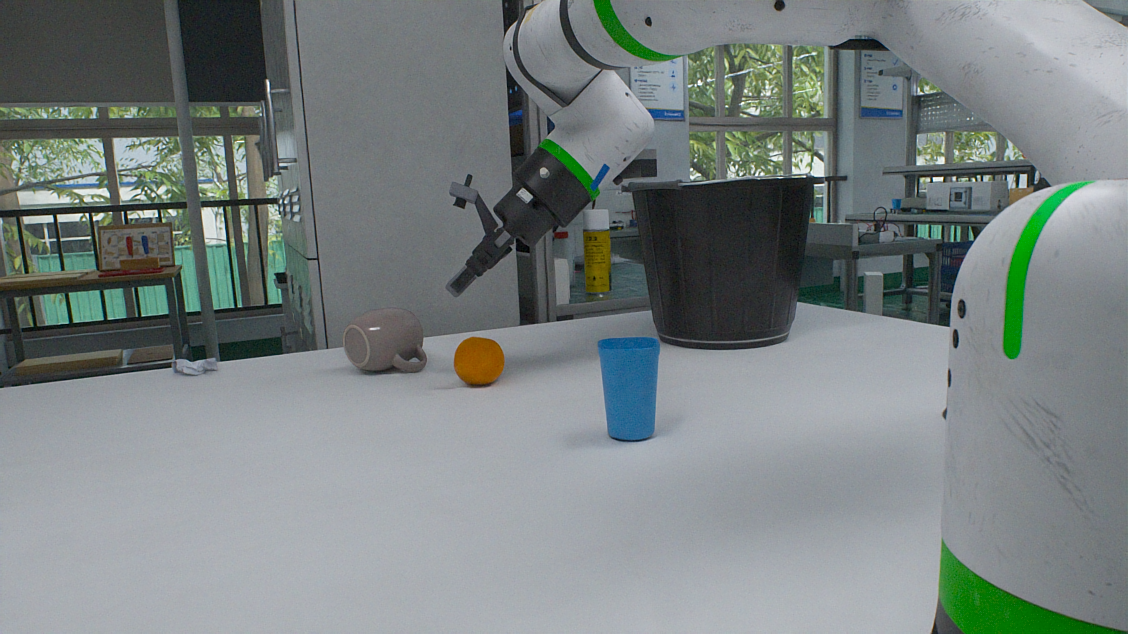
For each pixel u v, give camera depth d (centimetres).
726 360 111.5
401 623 45.6
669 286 119.5
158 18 443.6
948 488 32.4
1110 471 25.3
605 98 94.4
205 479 71.2
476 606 47.2
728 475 67.0
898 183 712.0
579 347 125.5
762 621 44.2
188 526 60.7
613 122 95.4
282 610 47.5
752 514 58.8
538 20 83.1
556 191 95.3
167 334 484.1
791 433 77.6
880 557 51.1
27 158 1051.6
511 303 159.6
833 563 50.6
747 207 111.0
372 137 143.1
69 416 95.4
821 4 55.0
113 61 436.9
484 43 149.6
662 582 49.2
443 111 148.1
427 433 82.8
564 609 46.5
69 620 47.0
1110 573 25.8
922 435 75.1
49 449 82.1
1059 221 26.4
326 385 106.5
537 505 62.3
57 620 47.0
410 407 93.4
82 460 78.0
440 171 149.5
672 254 117.1
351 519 61.0
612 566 51.6
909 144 579.3
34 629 46.0
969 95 52.9
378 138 143.6
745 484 64.8
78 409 98.7
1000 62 49.4
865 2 56.0
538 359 117.6
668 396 93.5
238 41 463.3
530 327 146.3
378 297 147.8
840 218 707.8
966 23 51.5
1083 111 43.9
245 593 49.8
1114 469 25.2
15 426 91.7
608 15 62.5
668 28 57.2
